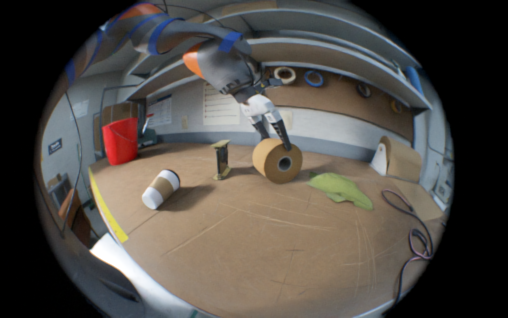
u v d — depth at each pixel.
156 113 1.108
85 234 0.394
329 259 0.137
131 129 0.585
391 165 0.370
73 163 0.766
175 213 0.254
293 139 0.769
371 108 0.463
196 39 0.535
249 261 0.158
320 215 0.242
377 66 0.160
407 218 0.115
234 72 0.236
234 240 0.198
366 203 0.233
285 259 0.156
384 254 0.084
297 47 0.345
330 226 0.207
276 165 0.355
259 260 0.159
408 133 0.318
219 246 0.184
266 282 0.120
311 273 0.122
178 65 0.530
